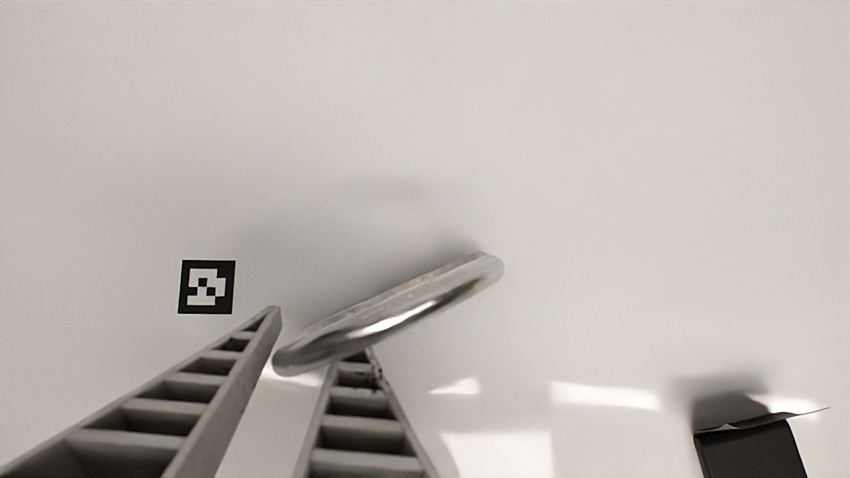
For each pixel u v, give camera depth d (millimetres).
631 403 226
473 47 253
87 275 232
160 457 91
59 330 227
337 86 248
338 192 240
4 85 246
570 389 226
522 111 247
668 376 228
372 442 101
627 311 232
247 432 221
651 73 252
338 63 250
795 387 228
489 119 247
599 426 224
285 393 224
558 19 256
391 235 237
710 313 233
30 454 85
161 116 245
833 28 257
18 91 246
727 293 234
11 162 240
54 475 90
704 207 241
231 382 108
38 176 239
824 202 242
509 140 245
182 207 237
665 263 236
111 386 224
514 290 233
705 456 215
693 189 242
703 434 222
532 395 226
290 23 253
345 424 99
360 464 90
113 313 229
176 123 244
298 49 251
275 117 245
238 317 229
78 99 245
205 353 117
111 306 229
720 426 215
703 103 249
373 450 103
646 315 232
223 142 243
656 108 249
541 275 234
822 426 225
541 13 256
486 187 241
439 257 235
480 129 246
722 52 254
